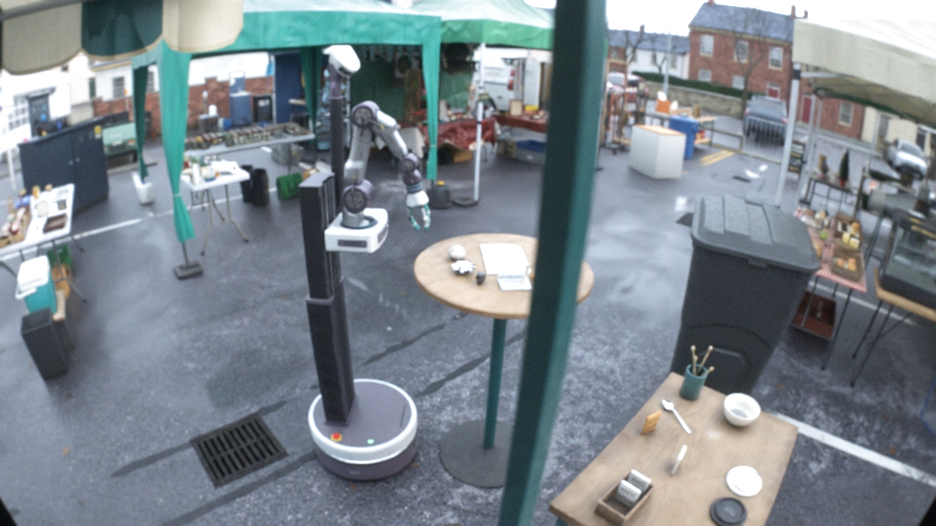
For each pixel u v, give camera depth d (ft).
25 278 6.997
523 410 1.421
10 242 7.598
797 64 7.311
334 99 5.479
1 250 7.255
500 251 6.314
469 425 7.675
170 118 10.590
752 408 3.522
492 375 6.431
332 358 6.032
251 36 11.510
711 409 3.717
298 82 35.195
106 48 2.310
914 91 5.450
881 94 11.760
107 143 23.511
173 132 10.757
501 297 5.156
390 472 6.419
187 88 10.663
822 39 6.689
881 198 12.671
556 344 1.281
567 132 1.076
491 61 39.680
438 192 18.007
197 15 2.729
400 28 15.100
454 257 5.913
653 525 2.618
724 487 2.845
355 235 5.372
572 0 0.963
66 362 7.477
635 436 3.482
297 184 19.170
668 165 24.836
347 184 5.370
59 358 7.072
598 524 2.679
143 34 2.478
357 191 5.338
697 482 2.938
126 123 24.565
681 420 3.588
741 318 6.249
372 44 19.399
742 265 5.921
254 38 11.598
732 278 6.082
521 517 1.598
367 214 5.951
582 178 1.116
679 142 24.528
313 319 5.803
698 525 2.553
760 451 3.134
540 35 19.216
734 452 3.177
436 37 16.348
